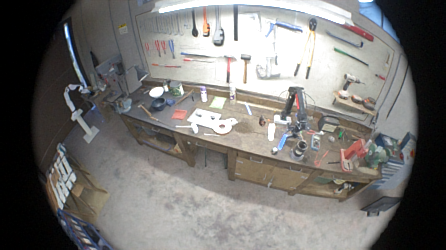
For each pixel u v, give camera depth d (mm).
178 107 1658
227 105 1649
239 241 1309
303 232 1277
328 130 1277
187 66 1635
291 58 1159
